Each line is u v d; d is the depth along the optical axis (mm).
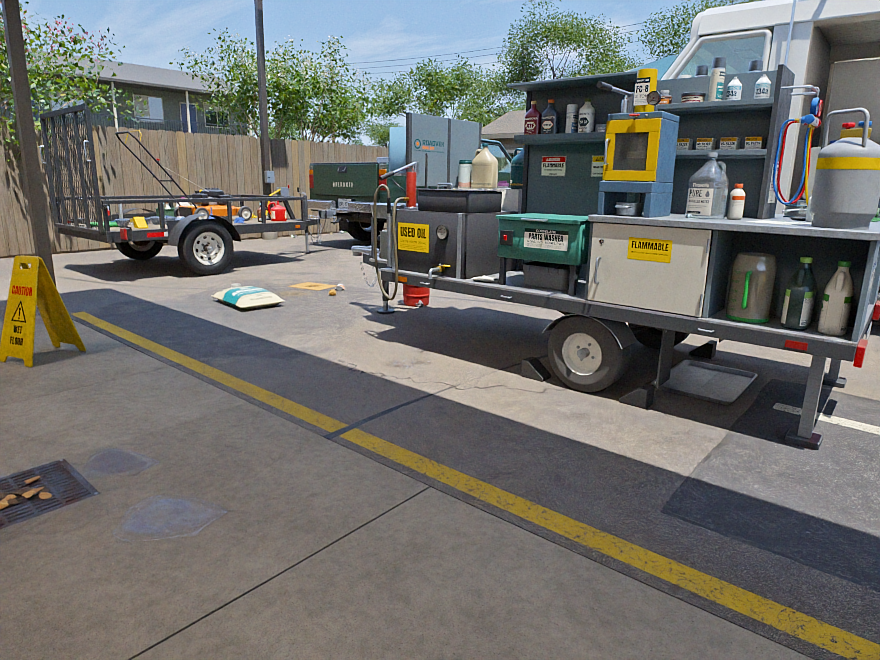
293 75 12728
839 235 2098
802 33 4179
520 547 1703
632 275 2656
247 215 7330
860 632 1375
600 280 2764
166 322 4276
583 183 3400
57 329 3512
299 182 10858
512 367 3378
